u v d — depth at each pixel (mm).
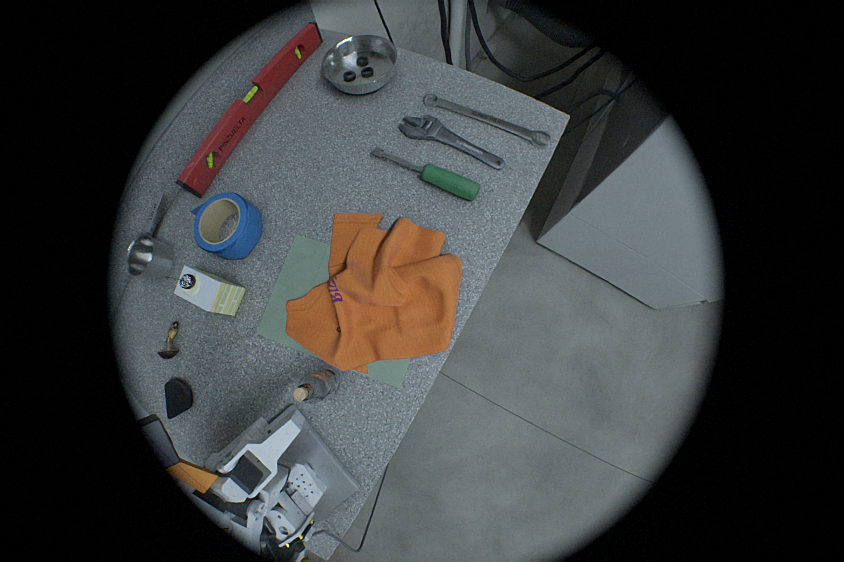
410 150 470
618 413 1201
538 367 1262
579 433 1196
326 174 469
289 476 323
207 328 429
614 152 797
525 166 456
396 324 412
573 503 1135
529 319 1304
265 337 422
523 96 484
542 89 1546
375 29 741
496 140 467
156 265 418
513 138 467
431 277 388
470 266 429
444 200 450
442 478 1191
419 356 407
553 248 1304
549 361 1264
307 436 379
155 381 416
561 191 1338
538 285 1331
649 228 827
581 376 1244
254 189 472
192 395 410
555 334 1285
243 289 429
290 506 314
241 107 456
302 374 410
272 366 414
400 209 451
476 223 441
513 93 486
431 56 1138
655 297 1156
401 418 392
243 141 494
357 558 1129
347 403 399
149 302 443
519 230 1386
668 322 1264
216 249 402
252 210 429
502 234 436
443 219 445
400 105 490
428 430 1233
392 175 463
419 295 418
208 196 475
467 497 1169
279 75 491
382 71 494
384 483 1197
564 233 1142
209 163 463
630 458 1156
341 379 406
